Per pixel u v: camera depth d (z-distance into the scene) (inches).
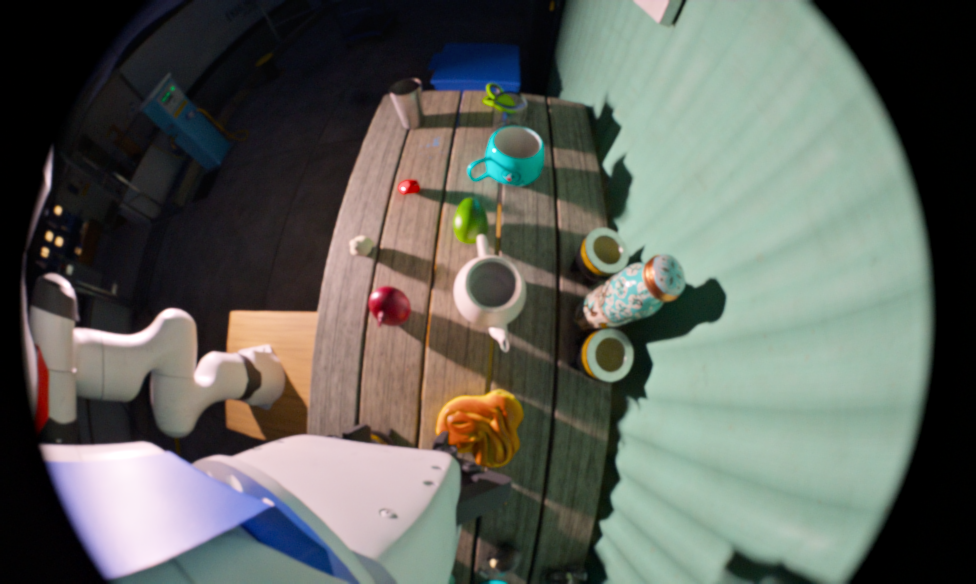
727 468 7.54
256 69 71.39
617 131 20.61
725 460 7.72
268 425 24.34
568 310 20.80
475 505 4.24
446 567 2.63
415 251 21.80
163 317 11.55
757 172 6.49
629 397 18.35
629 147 19.00
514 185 21.26
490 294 20.81
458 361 20.16
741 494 6.43
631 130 17.63
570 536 17.28
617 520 15.85
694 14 5.70
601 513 18.22
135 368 7.87
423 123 24.48
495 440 17.46
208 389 15.02
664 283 10.25
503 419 17.78
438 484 3.58
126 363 7.13
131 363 7.58
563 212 22.41
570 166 23.42
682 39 7.98
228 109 67.09
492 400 18.21
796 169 4.47
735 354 8.95
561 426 19.16
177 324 12.38
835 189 2.70
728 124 7.32
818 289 4.26
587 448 18.78
